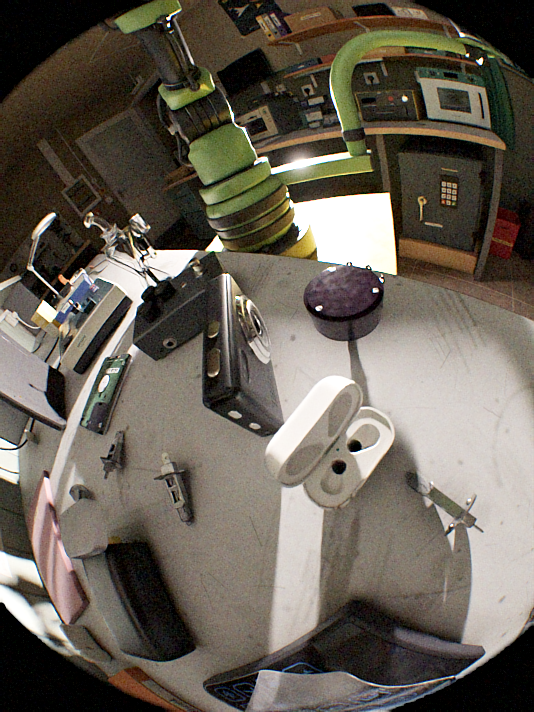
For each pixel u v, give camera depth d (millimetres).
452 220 815
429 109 522
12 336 639
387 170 774
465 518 63
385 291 164
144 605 68
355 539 90
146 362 229
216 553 106
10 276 1349
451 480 87
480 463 83
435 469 94
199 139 216
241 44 651
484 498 73
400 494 94
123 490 152
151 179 2233
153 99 1626
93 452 191
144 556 103
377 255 317
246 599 85
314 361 155
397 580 69
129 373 233
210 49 708
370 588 71
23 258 1426
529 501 56
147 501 140
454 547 67
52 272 1807
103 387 226
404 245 1110
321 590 79
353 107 171
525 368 92
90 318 274
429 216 886
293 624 69
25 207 1193
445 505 72
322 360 154
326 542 94
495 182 479
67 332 299
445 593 52
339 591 76
